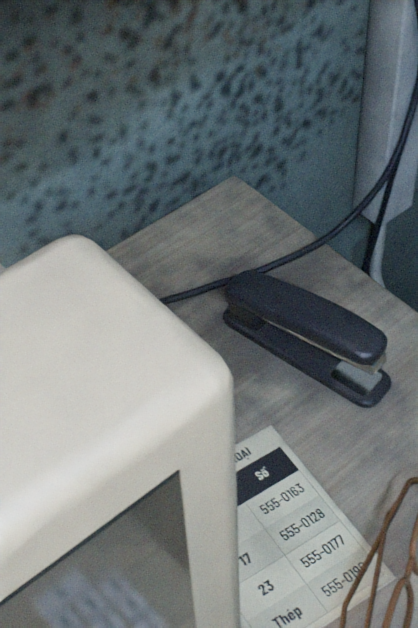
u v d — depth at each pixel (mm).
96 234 972
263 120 1054
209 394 351
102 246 988
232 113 1013
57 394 344
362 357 753
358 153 1208
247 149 1063
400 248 1436
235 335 838
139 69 891
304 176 1165
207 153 1021
